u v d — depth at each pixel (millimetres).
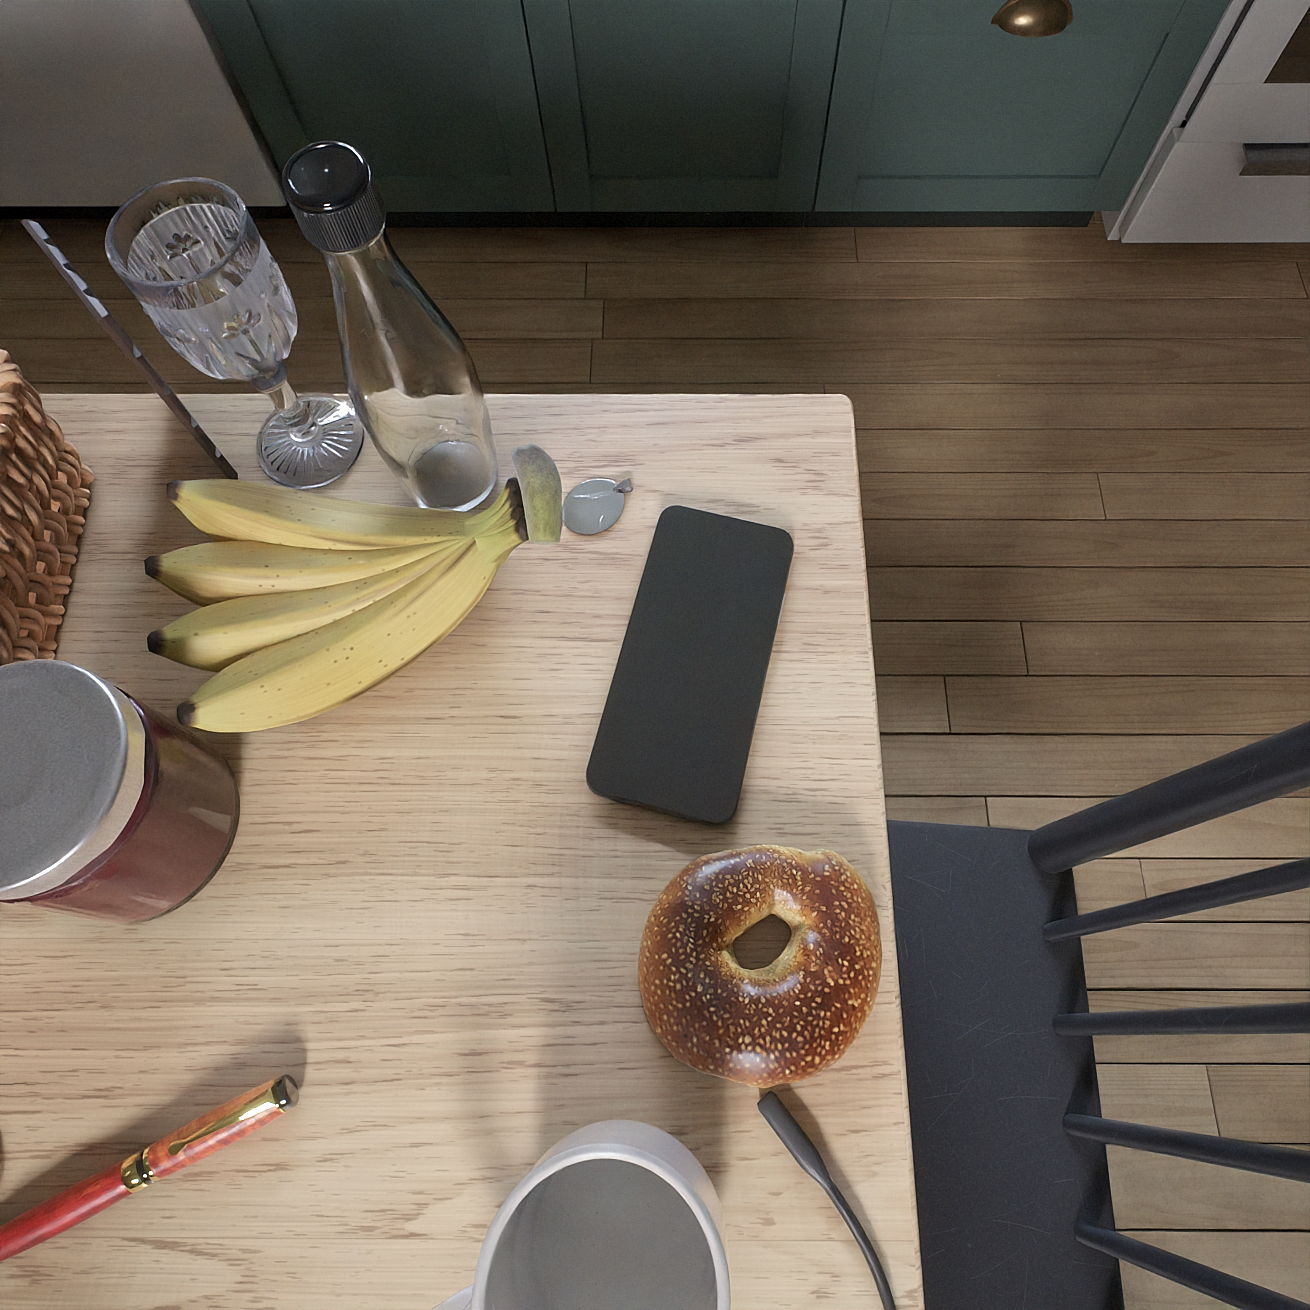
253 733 431
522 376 1430
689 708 425
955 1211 612
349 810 417
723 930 372
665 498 477
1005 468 1362
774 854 387
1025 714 1219
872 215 1516
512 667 442
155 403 501
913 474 1359
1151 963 1101
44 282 1506
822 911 376
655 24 1164
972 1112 634
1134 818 571
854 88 1233
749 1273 349
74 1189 351
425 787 420
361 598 411
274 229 1546
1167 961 1101
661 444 490
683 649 436
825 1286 347
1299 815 1166
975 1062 645
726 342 1452
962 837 705
